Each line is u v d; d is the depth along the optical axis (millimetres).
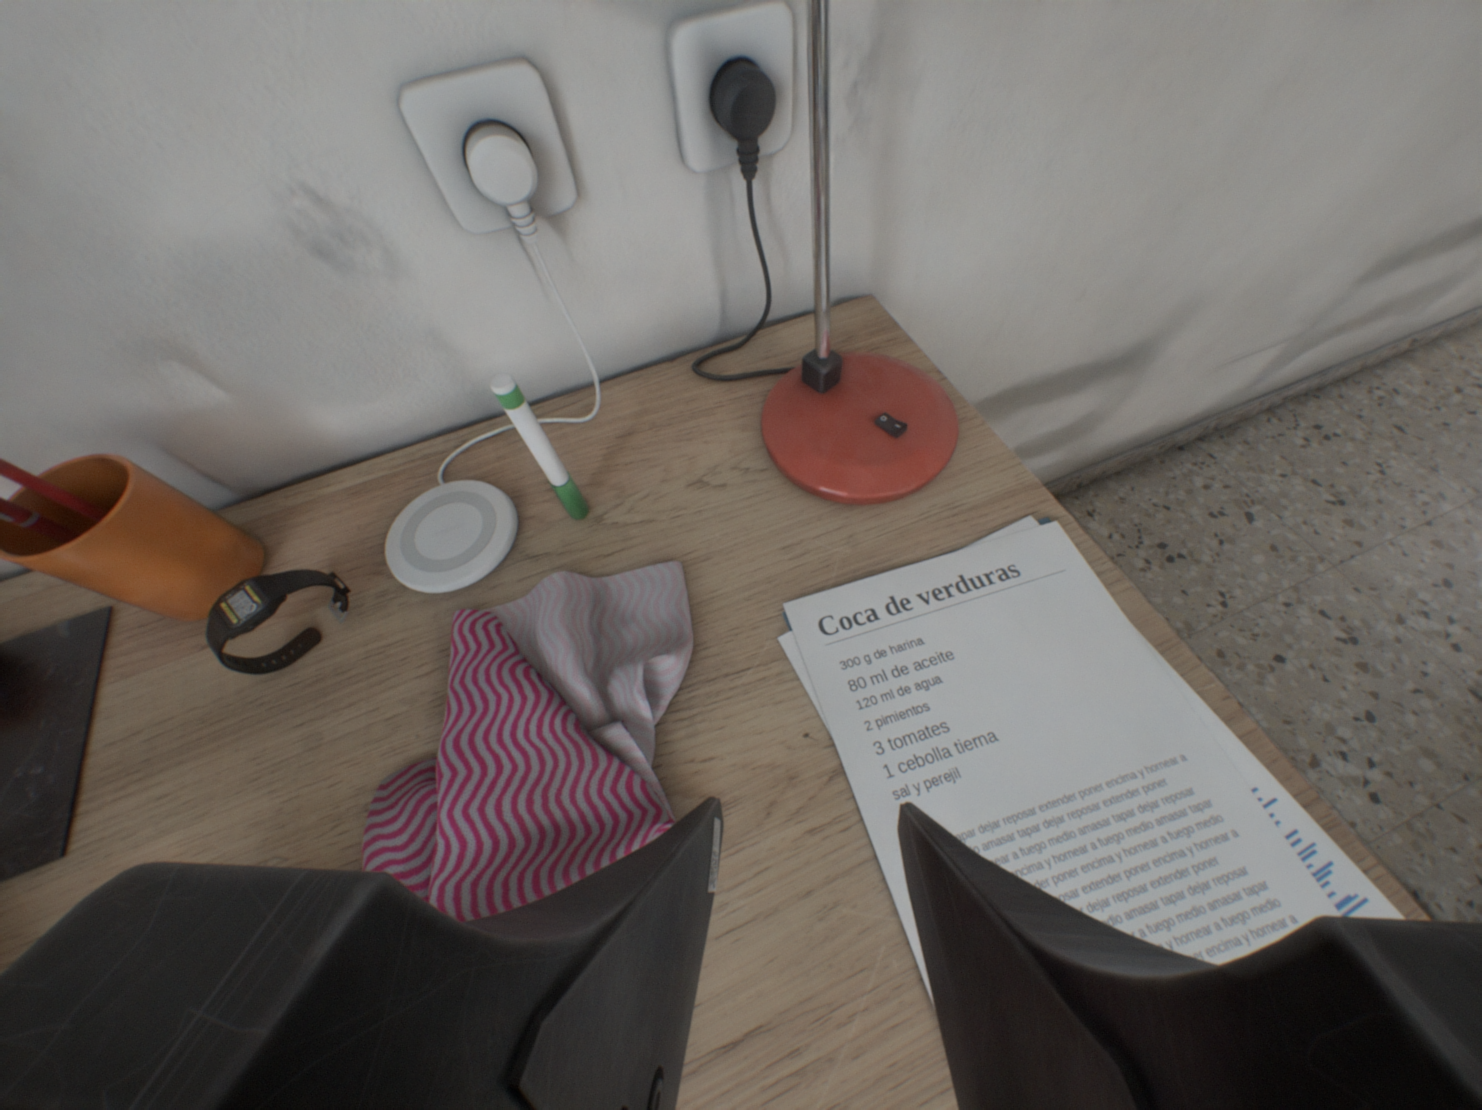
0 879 314
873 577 377
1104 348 824
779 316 530
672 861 91
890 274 542
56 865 319
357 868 309
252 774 338
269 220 321
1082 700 328
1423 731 981
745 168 377
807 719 335
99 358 343
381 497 441
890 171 452
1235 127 563
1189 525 1215
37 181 274
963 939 84
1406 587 1115
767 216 441
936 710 331
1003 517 398
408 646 375
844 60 372
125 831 326
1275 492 1244
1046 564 374
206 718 358
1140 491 1266
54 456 379
